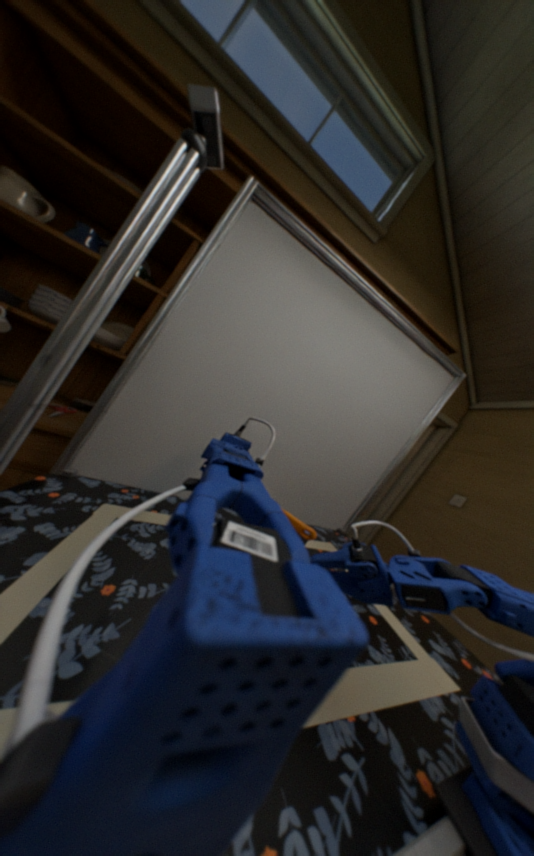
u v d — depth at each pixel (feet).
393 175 3.820
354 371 1.847
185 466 1.603
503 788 0.473
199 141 0.608
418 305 4.331
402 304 2.946
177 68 2.471
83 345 0.690
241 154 1.996
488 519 4.108
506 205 3.359
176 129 1.902
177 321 1.336
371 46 2.973
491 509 4.156
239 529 0.246
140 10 2.280
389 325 1.833
